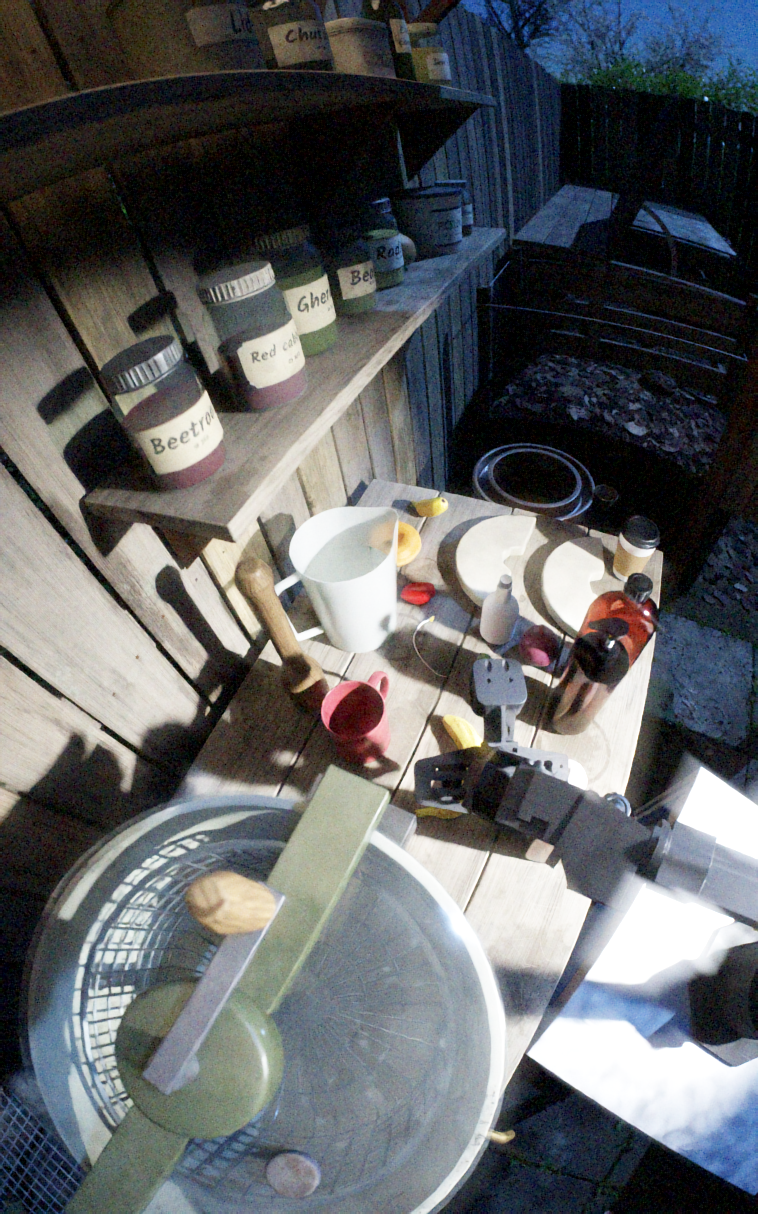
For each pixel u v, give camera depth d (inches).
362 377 17.20
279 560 31.96
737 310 38.93
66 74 7.45
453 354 48.43
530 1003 17.42
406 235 24.28
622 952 18.66
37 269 12.92
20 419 13.73
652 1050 15.52
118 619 21.40
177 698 27.24
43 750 19.64
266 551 30.16
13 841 19.29
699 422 44.20
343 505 37.08
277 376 15.42
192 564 24.62
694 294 41.47
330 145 15.91
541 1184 28.29
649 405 45.94
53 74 6.96
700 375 50.90
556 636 24.37
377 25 9.39
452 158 31.31
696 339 46.79
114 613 21.06
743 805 19.92
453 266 22.98
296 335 15.00
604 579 27.30
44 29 5.58
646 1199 23.17
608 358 58.67
